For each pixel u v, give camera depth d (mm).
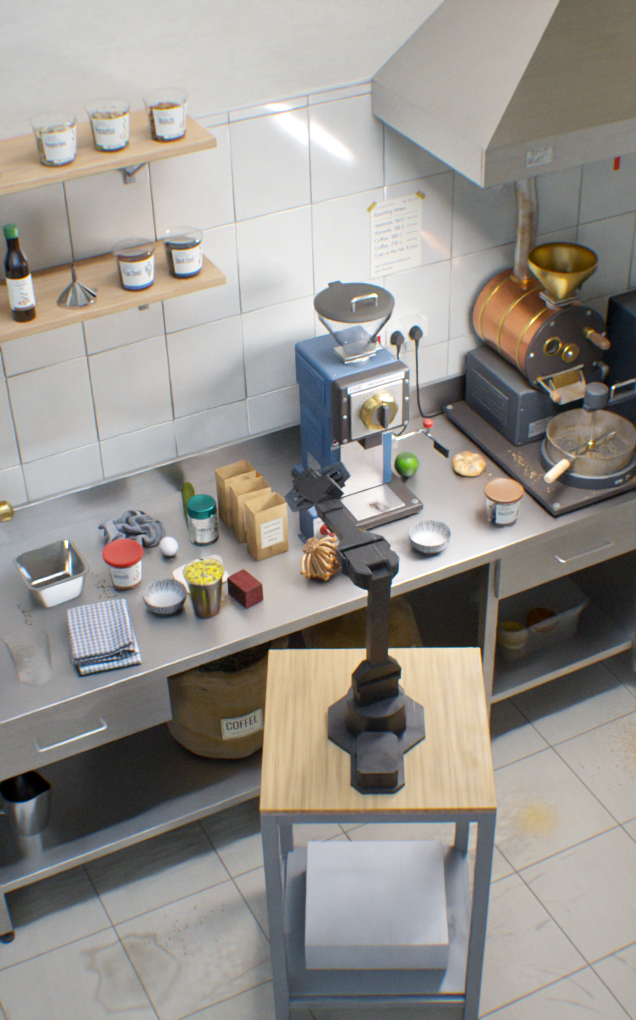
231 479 3535
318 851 3467
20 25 2902
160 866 3754
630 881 3664
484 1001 3392
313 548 3417
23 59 2945
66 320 3059
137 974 3485
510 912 3600
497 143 3000
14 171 2878
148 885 3704
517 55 3070
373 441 3501
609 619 4156
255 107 3255
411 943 3242
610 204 3911
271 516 3444
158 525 3596
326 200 3487
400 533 3577
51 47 2958
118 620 3239
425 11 3316
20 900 3673
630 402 3873
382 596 2774
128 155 2922
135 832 3569
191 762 3756
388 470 3668
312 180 3433
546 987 3417
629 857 3727
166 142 2970
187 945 3549
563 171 3771
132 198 3241
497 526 3589
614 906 3602
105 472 3628
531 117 3032
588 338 3662
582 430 3800
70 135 2854
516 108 3020
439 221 3676
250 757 3764
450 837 3804
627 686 4240
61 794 3676
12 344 3305
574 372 3731
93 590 3435
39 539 3601
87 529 3628
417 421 3978
